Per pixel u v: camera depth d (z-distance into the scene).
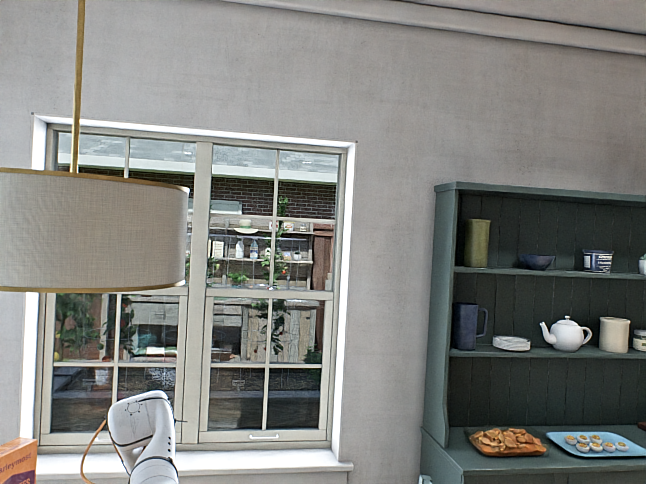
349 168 2.400
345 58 2.297
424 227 2.384
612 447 2.192
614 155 2.547
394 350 2.374
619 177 2.555
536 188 2.209
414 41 2.351
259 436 2.430
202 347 2.371
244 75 2.222
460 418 2.406
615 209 2.520
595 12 2.305
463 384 2.404
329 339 2.476
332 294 2.473
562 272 2.279
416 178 2.371
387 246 2.355
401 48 2.342
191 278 2.352
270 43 2.238
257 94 2.234
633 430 2.488
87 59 2.110
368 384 2.357
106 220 0.928
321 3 2.222
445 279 2.222
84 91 2.111
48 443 2.267
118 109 2.136
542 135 2.476
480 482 1.984
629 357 2.350
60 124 2.237
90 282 0.918
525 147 2.462
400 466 2.394
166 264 1.040
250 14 2.220
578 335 2.314
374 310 2.352
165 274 1.039
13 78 2.063
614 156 2.547
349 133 2.310
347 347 2.334
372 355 2.356
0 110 2.058
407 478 2.402
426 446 2.331
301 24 2.259
